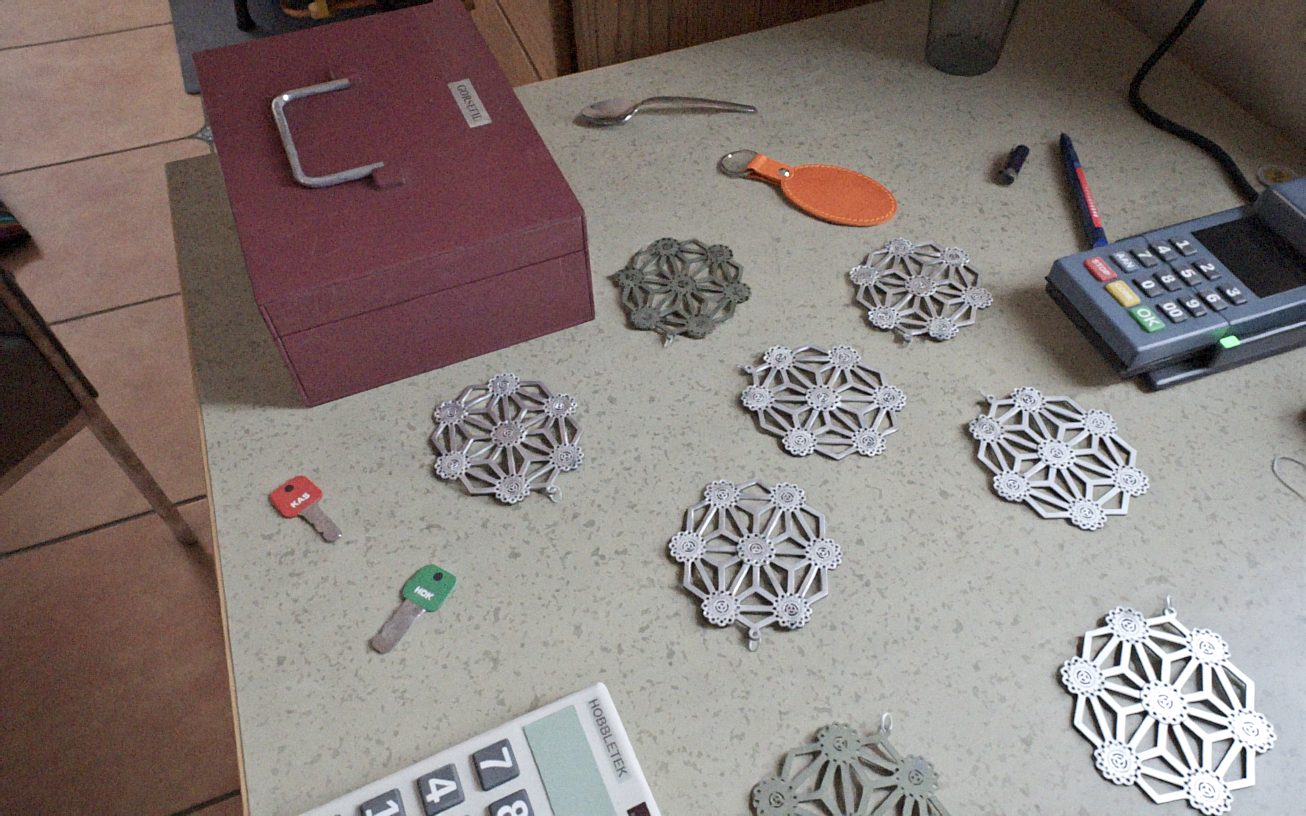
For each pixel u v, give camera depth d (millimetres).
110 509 1433
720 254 655
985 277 639
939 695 464
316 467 550
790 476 542
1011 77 779
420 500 536
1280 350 589
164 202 1860
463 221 546
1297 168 702
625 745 437
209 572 1366
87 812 1171
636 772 429
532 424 565
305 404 572
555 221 548
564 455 548
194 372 596
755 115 754
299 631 488
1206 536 516
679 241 666
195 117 2027
